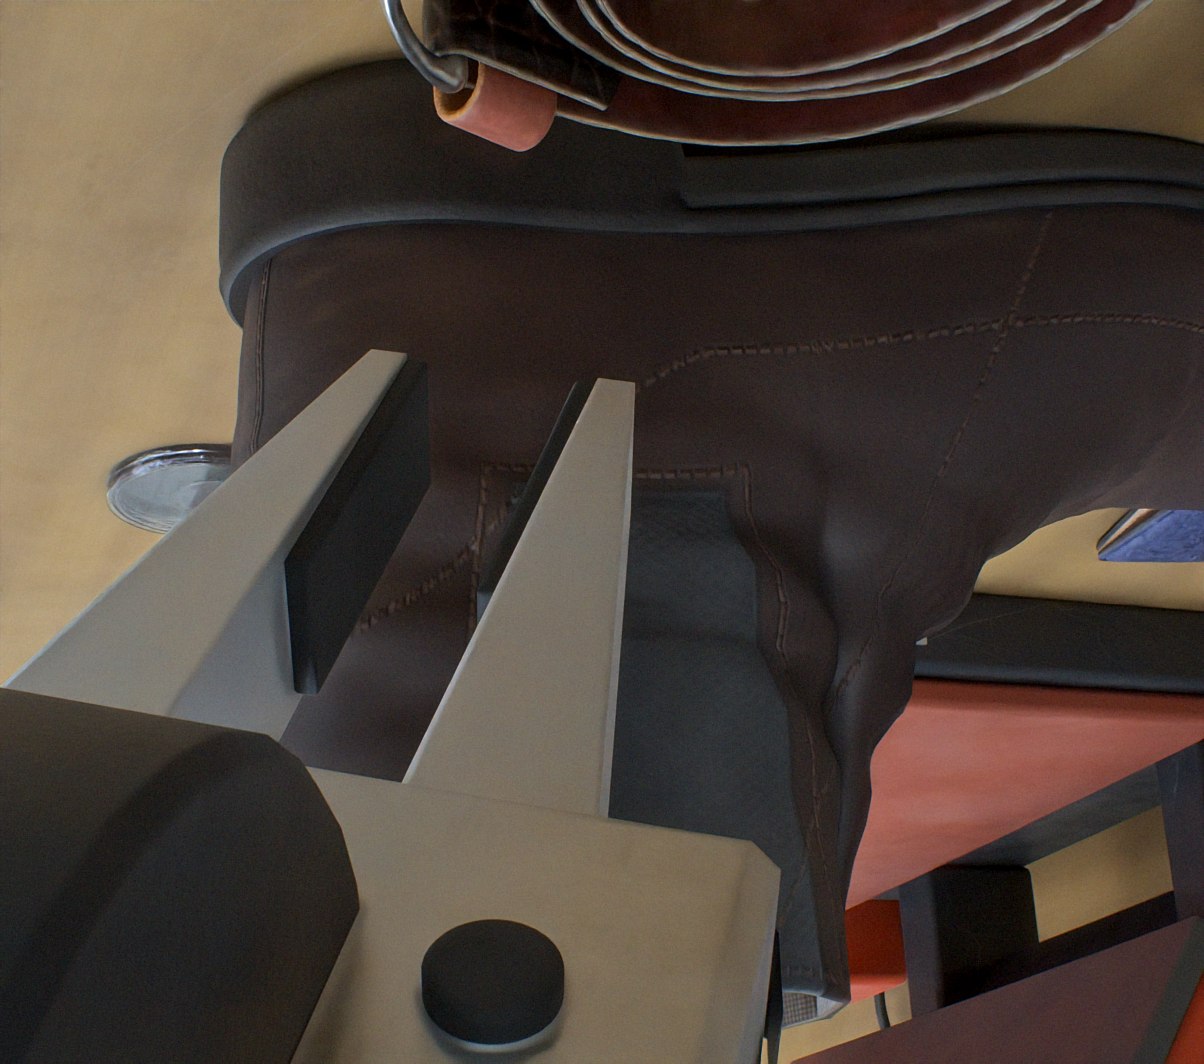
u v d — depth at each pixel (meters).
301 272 0.400
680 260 0.412
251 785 0.075
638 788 0.360
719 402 0.401
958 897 0.970
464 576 0.373
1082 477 0.442
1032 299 0.430
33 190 0.445
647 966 0.090
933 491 0.415
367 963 0.090
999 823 0.856
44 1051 0.060
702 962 0.090
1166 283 0.440
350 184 0.397
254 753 0.076
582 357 0.394
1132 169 0.442
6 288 0.483
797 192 0.421
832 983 0.374
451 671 0.362
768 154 0.424
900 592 0.410
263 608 0.155
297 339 0.394
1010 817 0.847
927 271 0.427
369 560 0.174
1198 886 0.778
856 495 0.408
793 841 0.375
